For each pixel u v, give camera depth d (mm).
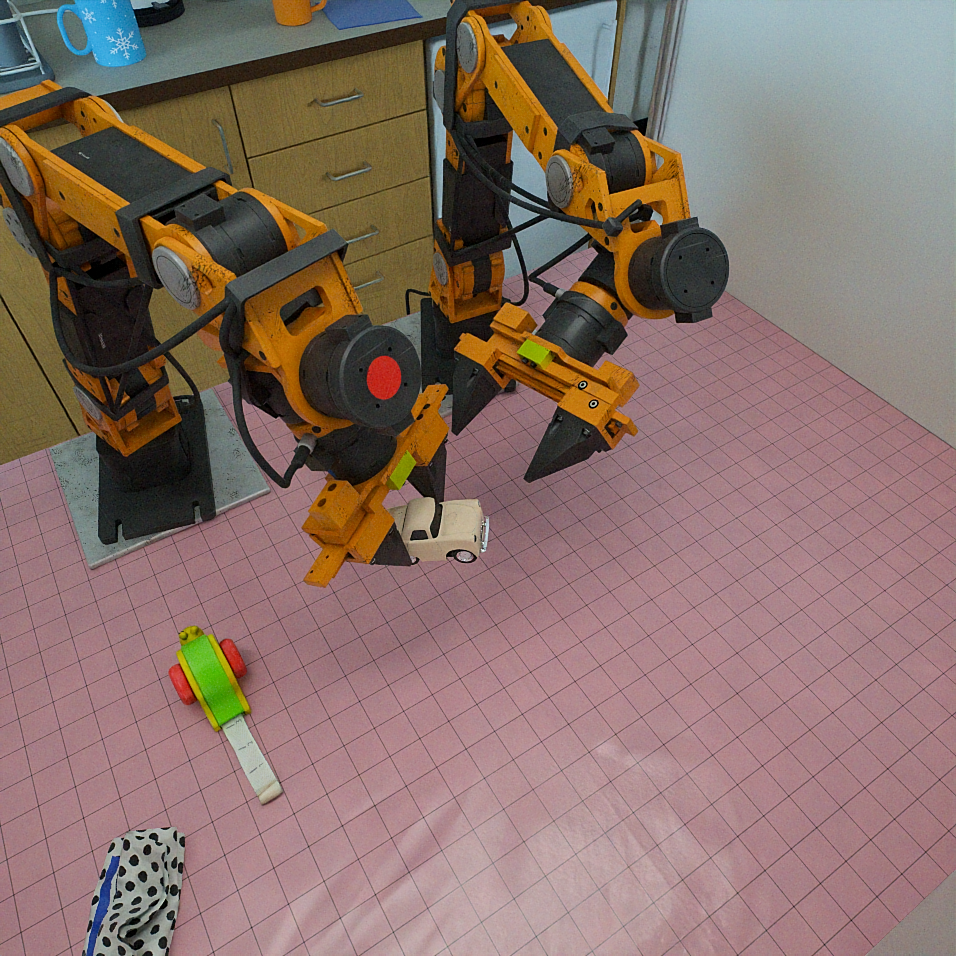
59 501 897
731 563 835
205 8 1645
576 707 723
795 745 698
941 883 617
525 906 609
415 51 1648
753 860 632
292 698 730
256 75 1461
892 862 631
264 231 467
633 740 701
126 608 798
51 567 833
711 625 783
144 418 856
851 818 654
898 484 913
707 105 1067
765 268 1096
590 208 597
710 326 1122
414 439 591
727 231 1130
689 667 751
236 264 454
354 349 432
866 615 790
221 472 916
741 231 1107
